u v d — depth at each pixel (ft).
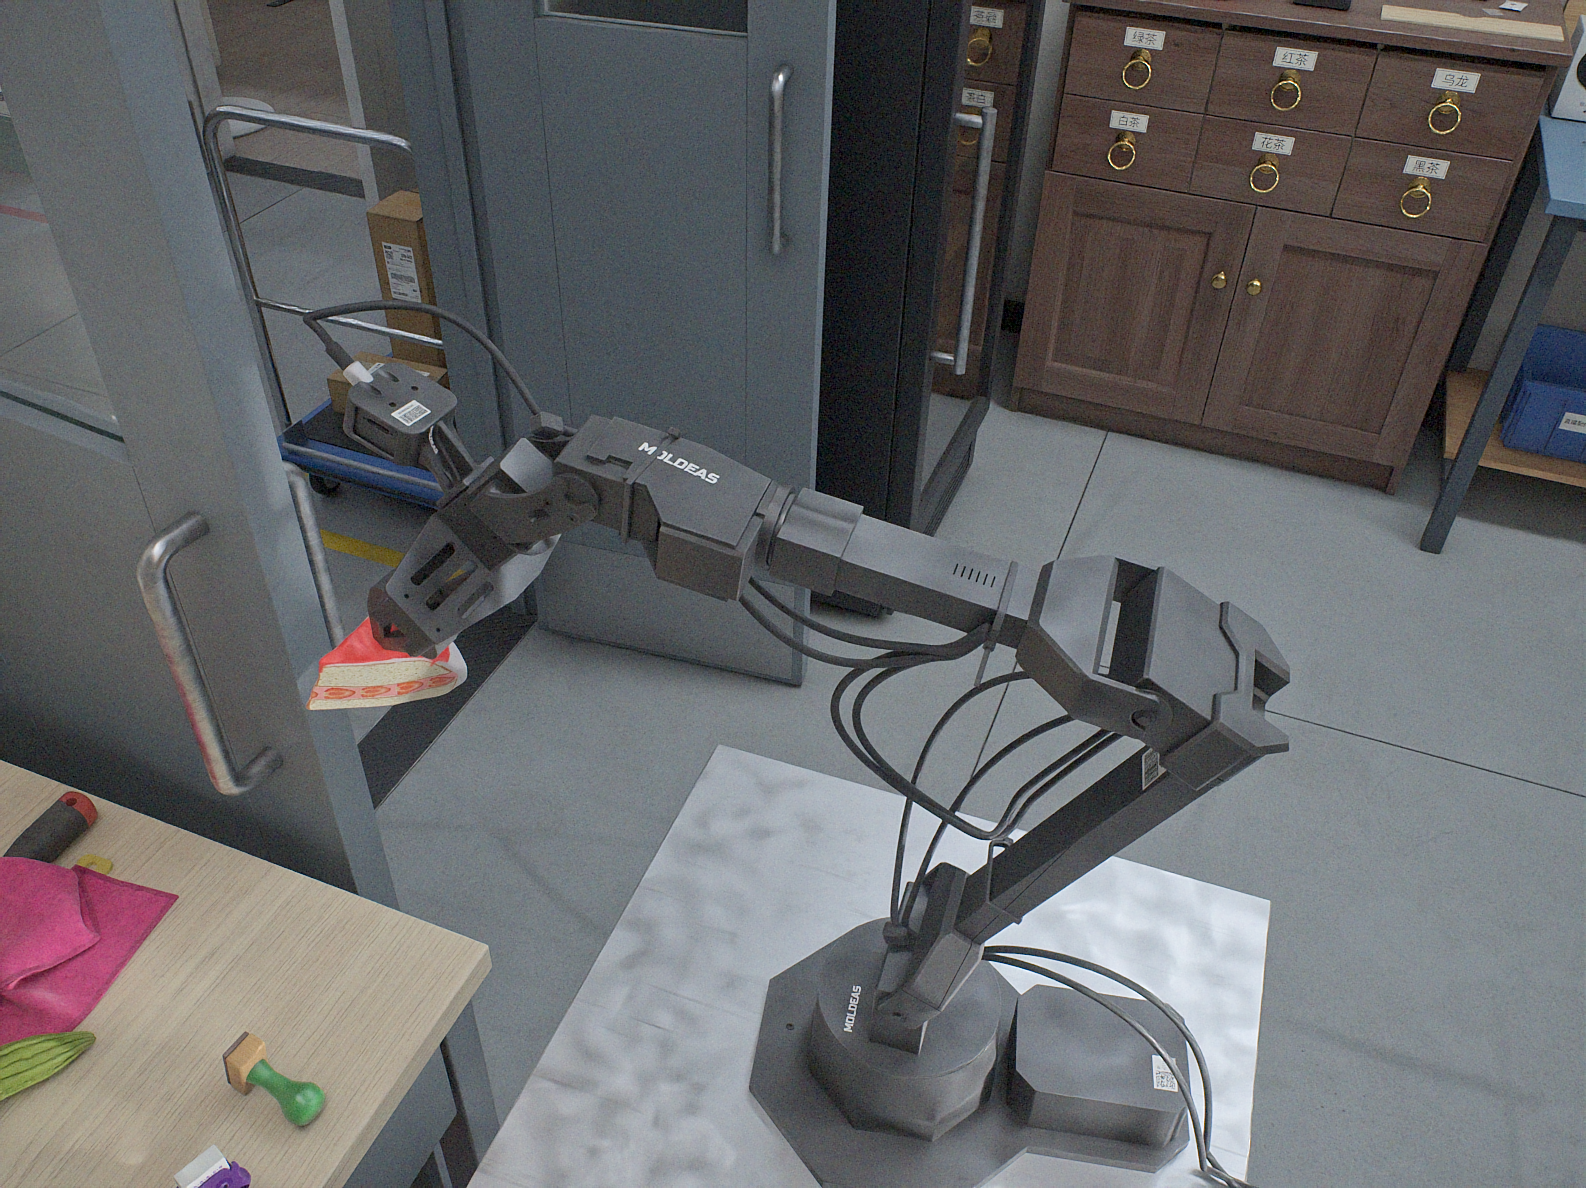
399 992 3.288
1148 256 9.331
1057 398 10.402
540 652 8.179
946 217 6.756
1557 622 8.639
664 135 6.045
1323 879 6.931
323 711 3.393
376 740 7.558
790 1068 2.991
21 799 3.750
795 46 5.632
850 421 7.602
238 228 7.991
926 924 2.680
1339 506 9.623
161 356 2.752
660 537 2.095
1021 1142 2.866
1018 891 2.472
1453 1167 5.715
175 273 2.571
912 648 2.174
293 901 3.496
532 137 6.237
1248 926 3.363
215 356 2.719
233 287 2.704
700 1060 3.033
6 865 3.431
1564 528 9.473
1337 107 8.306
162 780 4.011
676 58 5.809
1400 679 8.169
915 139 6.470
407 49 6.353
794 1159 2.854
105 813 3.717
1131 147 8.873
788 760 7.511
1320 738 7.749
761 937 3.302
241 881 3.543
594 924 6.601
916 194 6.663
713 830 3.569
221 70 16.556
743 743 7.608
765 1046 3.032
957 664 8.182
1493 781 7.511
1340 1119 5.877
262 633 3.205
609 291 6.638
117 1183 2.896
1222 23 8.329
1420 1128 5.852
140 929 3.405
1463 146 8.166
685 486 2.147
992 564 2.169
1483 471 10.033
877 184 6.683
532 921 6.607
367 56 10.630
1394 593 8.839
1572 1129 5.865
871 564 2.119
